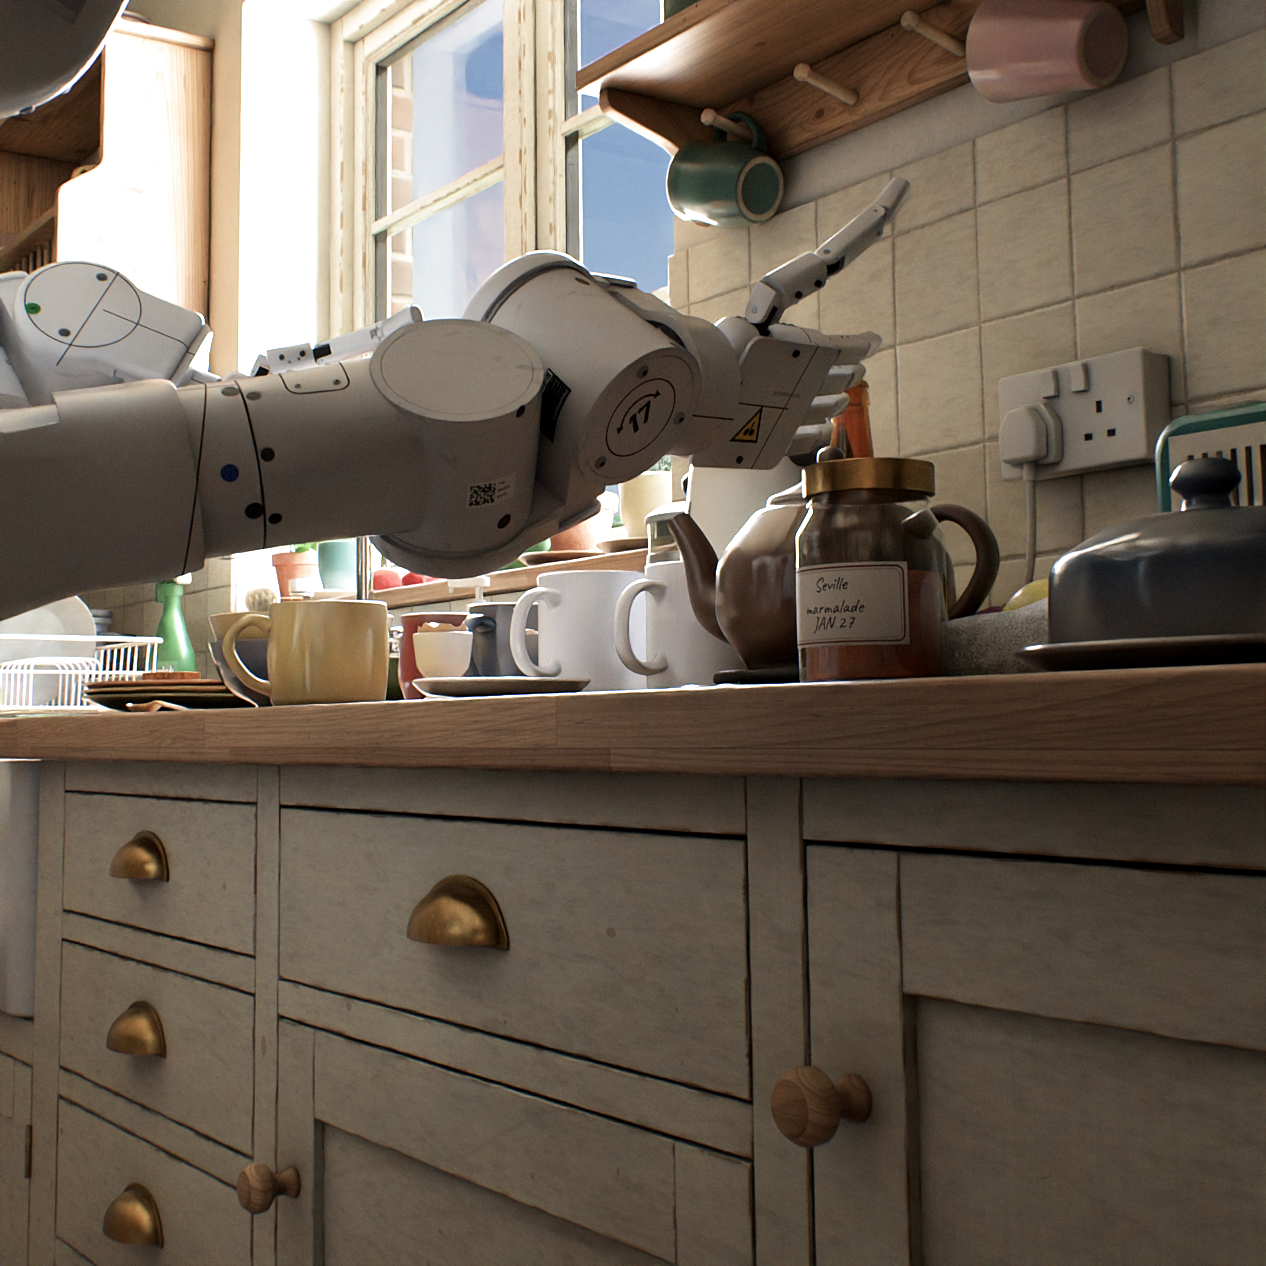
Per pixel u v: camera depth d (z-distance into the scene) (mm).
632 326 821
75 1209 1611
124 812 1559
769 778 830
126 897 1543
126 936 1539
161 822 1482
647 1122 895
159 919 1474
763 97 1767
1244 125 1308
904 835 754
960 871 726
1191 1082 638
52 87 702
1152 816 648
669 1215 876
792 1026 807
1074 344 1432
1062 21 1355
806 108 1711
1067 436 1389
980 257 1524
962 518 1022
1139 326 1379
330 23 3069
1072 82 1368
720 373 873
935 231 1571
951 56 1550
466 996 1051
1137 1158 655
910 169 1602
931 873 740
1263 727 565
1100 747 619
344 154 3012
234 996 1336
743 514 1353
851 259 938
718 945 855
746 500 1355
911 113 1618
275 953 1279
